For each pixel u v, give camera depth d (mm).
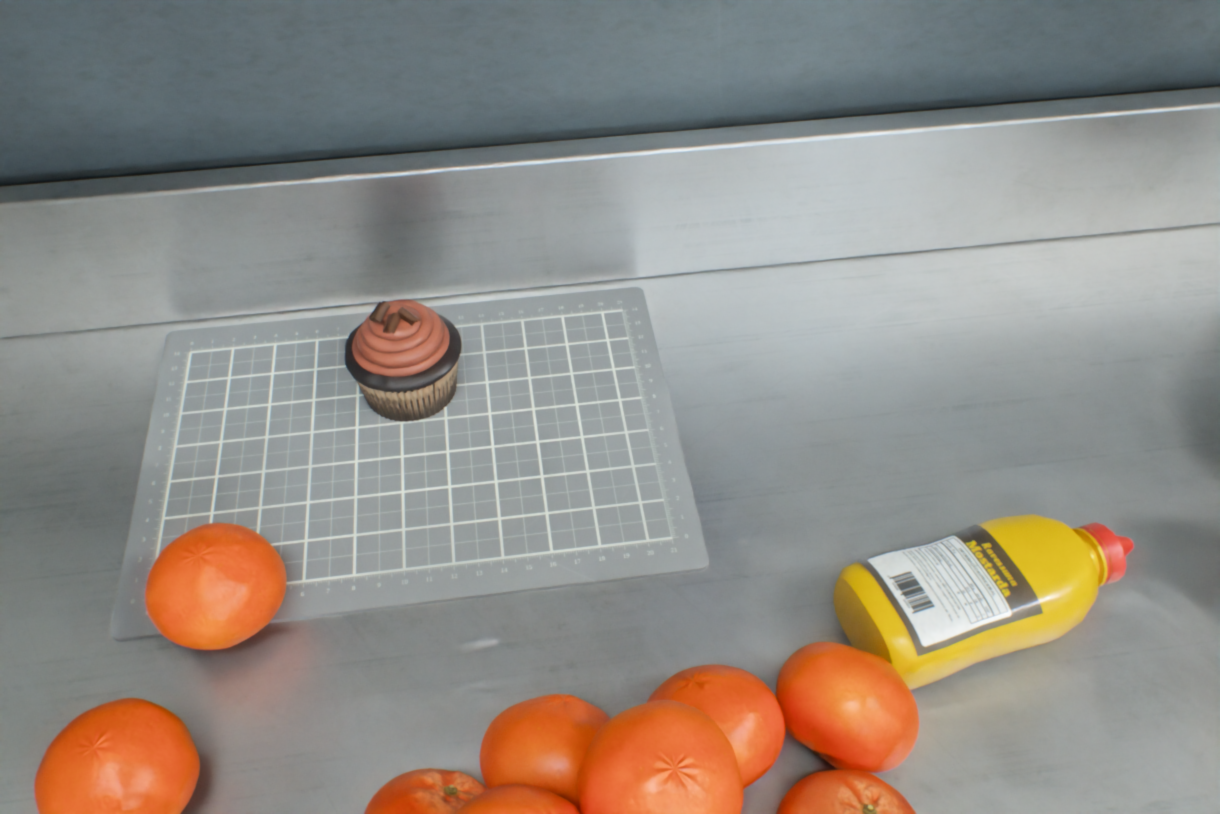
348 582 548
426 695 510
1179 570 556
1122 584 551
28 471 600
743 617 538
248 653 524
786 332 674
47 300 652
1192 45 678
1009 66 671
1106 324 679
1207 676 516
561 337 667
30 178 633
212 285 661
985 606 492
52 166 629
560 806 395
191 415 624
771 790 479
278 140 637
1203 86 704
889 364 655
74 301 655
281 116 626
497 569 553
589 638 530
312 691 511
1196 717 502
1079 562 505
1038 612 493
